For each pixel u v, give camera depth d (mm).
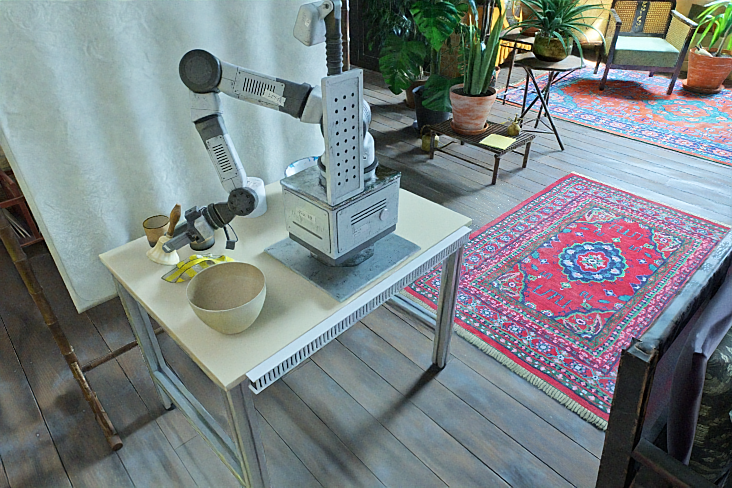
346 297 1238
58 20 1186
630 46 4697
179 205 1207
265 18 1556
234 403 1078
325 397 1838
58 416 1774
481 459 1626
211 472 1593
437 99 3568
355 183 1174
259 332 1148
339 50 972
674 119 4240
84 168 1364
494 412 1779
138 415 1776
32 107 1224
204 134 1177
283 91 1160
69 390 1870
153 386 1884
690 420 998
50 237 1382
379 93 4919
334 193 1129
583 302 2263
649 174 3379
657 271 2455
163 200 1565
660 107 4504
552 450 1652
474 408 1793
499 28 3101
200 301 1152
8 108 1191
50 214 1358
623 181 3297
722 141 3837
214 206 1212
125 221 1517
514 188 3218
